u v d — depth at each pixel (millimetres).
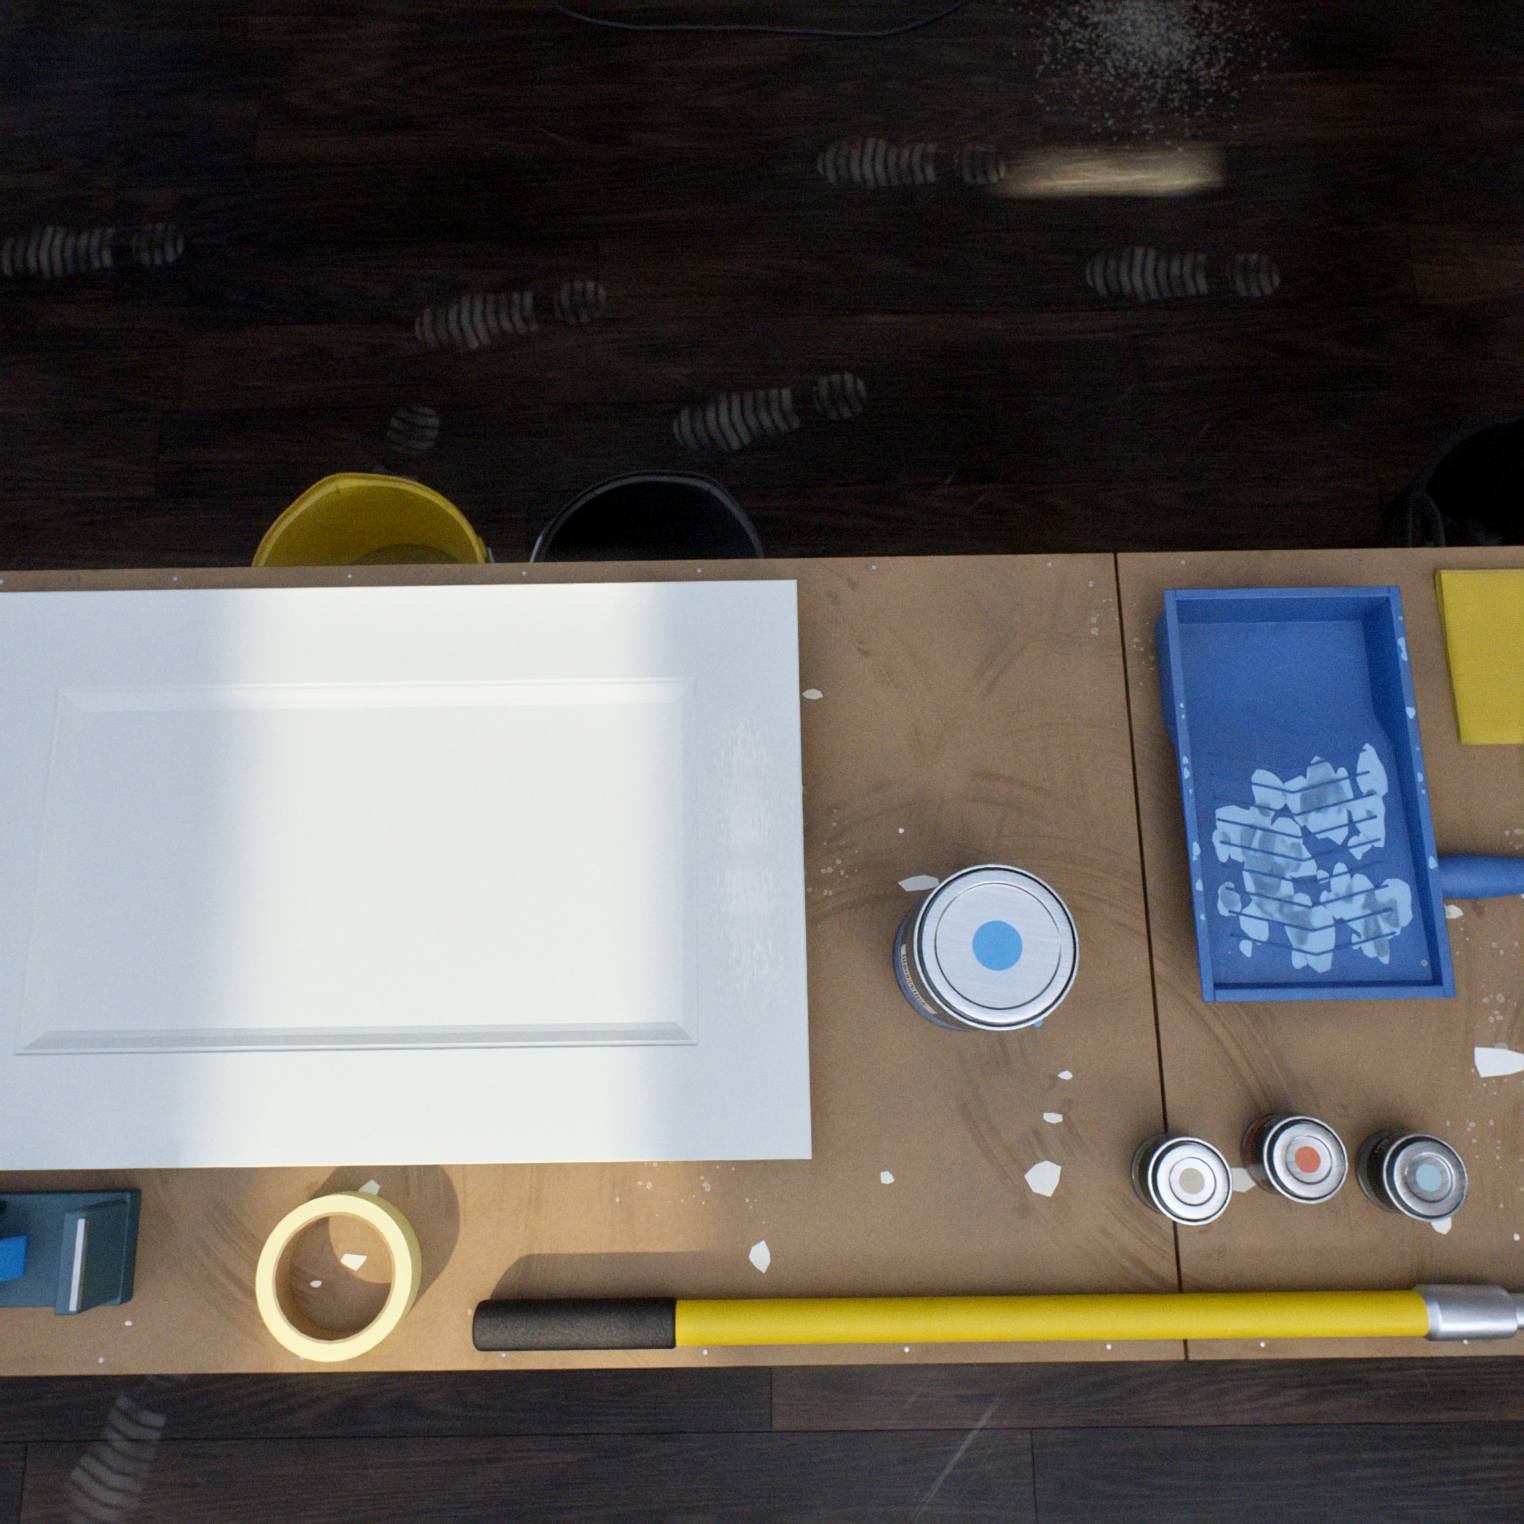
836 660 903
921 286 1805
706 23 1911
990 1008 727
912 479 1736
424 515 1514
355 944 830
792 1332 774
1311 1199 781
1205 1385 1469
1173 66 1889
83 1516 1442
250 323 1797
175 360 1784
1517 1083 833
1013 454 1744
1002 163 1852
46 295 1809
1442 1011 844
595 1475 1450
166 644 869
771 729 852
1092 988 848
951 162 1853
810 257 1817
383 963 827
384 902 836
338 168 1856
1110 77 1885
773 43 1902
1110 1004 846
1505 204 1832
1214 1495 1442
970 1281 806
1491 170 1845
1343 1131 826
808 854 870
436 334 1791
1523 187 1838
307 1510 1442
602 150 1860
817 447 1748
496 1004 820
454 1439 1459
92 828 848
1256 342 1782
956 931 739
